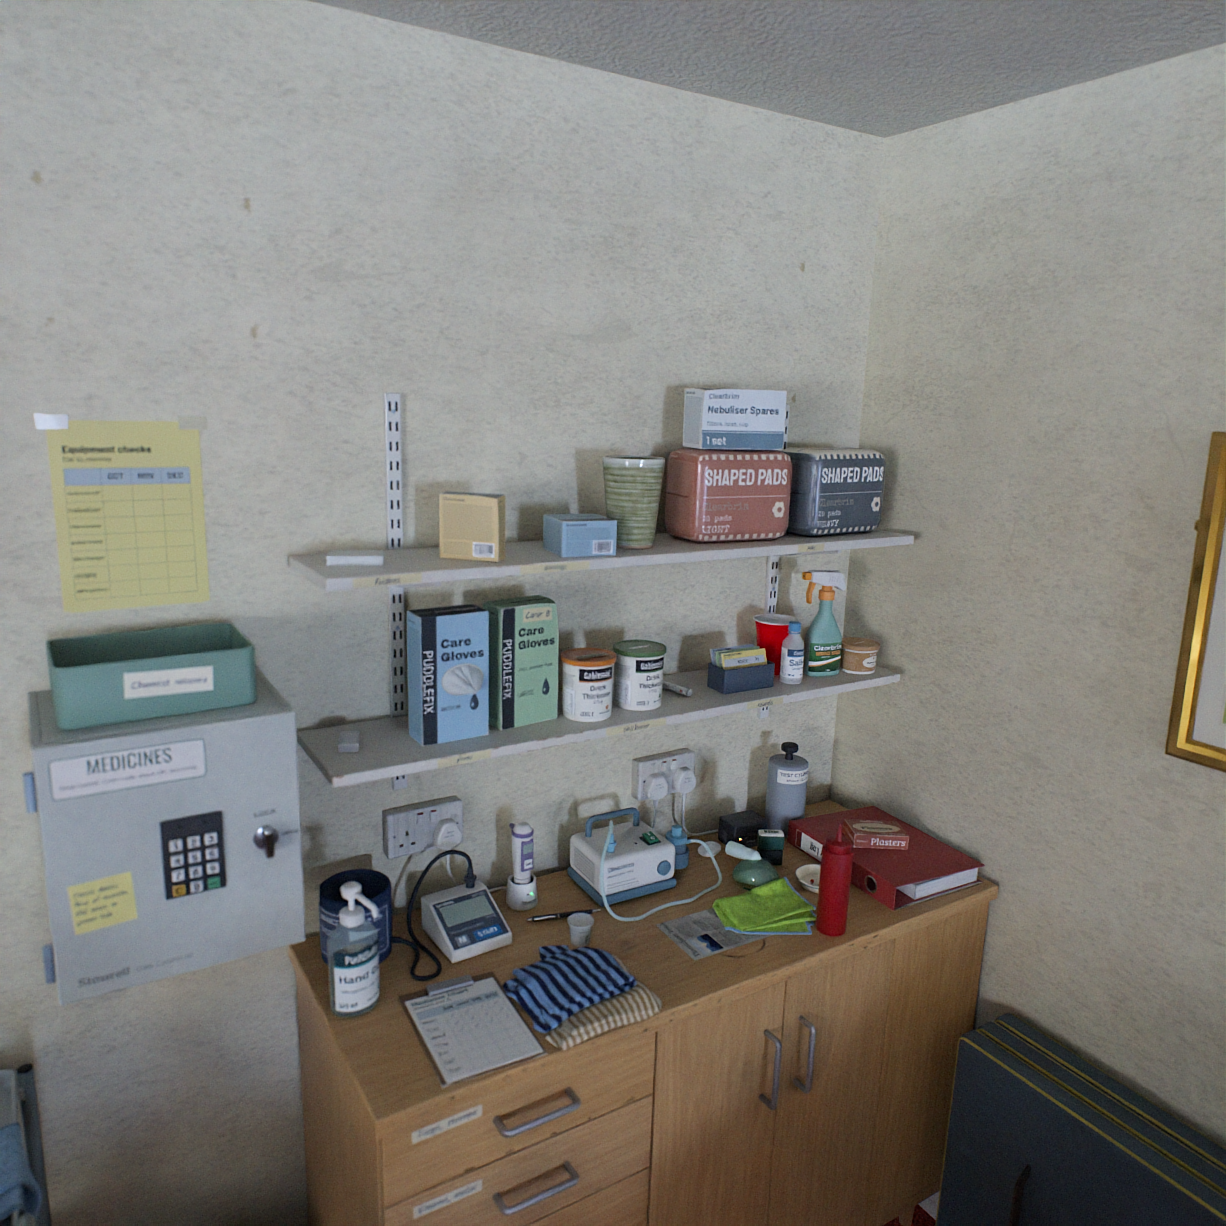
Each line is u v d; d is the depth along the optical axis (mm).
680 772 2003
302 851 1644
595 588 1854
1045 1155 1681
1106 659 1696
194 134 1345
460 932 1620
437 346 1592
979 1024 2007
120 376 1357
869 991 1778
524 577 1767
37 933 1446
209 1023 1618
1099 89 1616
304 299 1466
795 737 2232
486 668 1567
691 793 2094
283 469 1501
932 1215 2148
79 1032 1508
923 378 1982
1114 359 1635
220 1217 1701
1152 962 1673
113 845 1232
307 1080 1661
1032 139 1728
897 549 2082
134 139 1309
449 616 1511
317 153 1435
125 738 1213
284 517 1516
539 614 1620
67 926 1222
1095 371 1666
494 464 1689
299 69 1399
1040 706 1817
